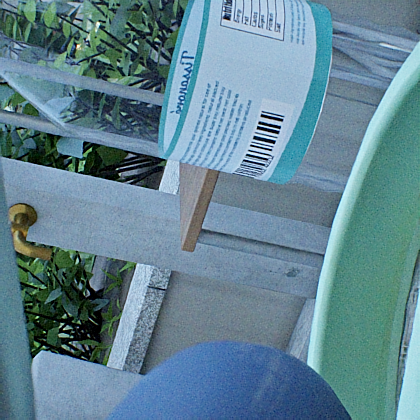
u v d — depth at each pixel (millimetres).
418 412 161
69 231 2071
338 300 204
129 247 2095
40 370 2213
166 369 72
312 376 72
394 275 211
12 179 2030
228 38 350
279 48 353
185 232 1541
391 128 196
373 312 209
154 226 2070
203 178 1489
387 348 206
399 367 204
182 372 71
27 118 1692
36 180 2049
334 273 195
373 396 205
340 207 195
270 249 1571
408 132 199
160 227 2072
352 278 207
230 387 68
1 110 1687
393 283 210
